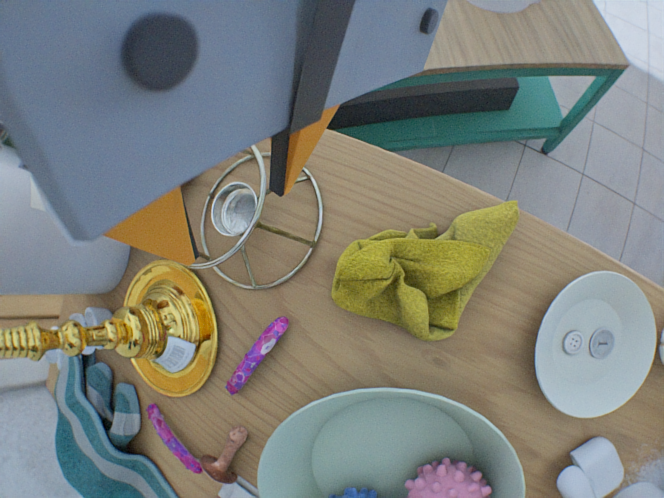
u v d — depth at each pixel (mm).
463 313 191
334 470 188
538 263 181
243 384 216
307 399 210
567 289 155
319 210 231
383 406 189
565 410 139
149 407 239
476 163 775
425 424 178
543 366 154
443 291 169
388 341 202
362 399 184
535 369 168
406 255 180
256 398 222
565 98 718
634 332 139
